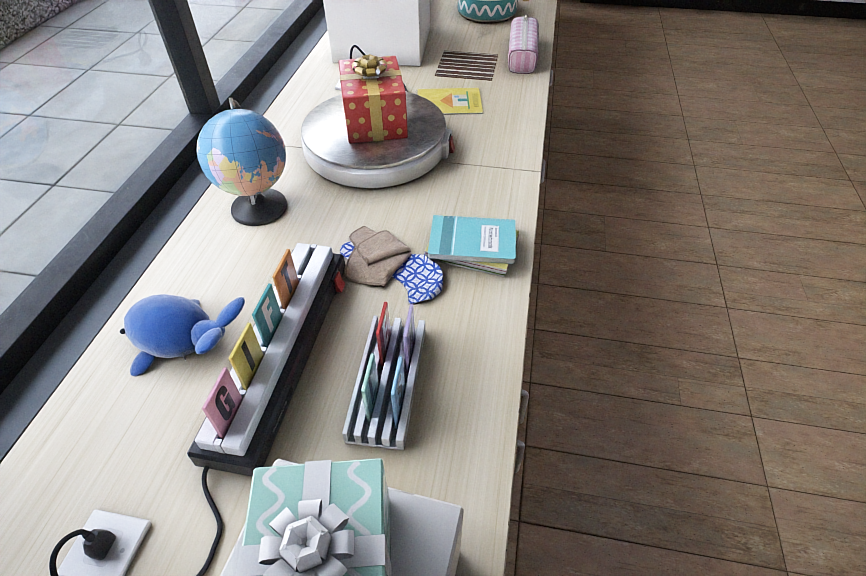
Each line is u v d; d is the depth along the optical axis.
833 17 2.782
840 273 1.573
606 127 2.109
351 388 0.783
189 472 0.701
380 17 1.369
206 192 1.095
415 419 0.749
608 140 2.047
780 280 1.557
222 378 0.648
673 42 2.608
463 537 0.644
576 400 1.301
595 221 1.737
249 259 0.964
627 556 1.066
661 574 1.044
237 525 0.656
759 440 1.227
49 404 0.770
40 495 0.683
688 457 1.202
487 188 1.094
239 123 0.902
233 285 0.922
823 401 1.293
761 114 2.161
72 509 0.671
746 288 1.538
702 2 2.842
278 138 0.948
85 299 0.931
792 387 1.319
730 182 1.867
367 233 0.996
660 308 1.491
